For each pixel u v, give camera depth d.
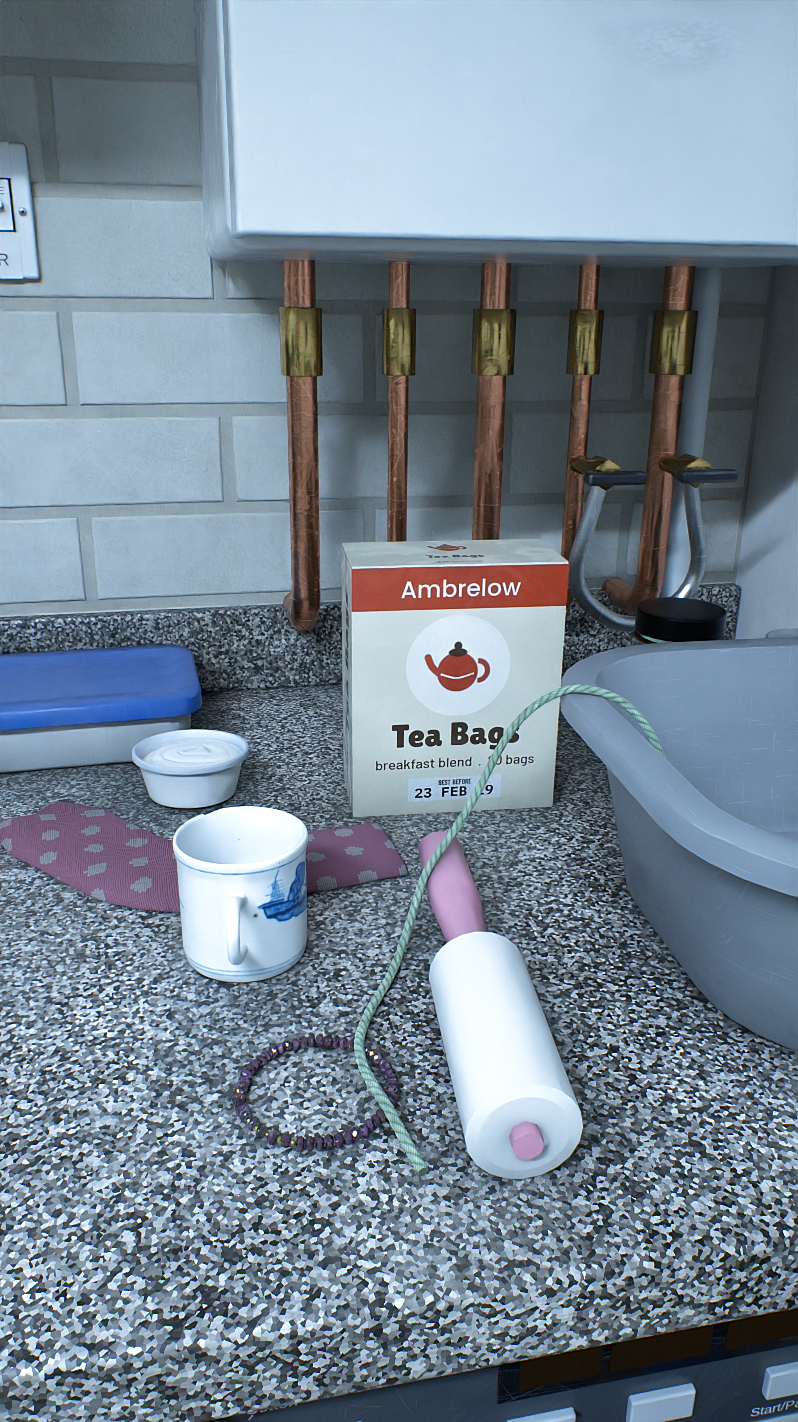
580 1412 0.461
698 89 0.529
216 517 0.854
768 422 0.903
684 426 0.851
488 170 0.523
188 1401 0.346
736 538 0.954
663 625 0.692
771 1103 0.441
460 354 0.847
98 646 0.857
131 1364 0.335
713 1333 0.459
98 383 0.801
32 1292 0.354
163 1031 0.481
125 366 0.800
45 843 0.631
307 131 0.501
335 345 0.826
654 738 0.548
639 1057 0.467
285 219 0.512
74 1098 0.440
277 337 0.815
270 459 0.846
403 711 0.659
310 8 0.483
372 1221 0.383
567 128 0.523
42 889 0.594
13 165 0.734
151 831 0.660
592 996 0.507
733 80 0.531
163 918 0.568
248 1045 0.472
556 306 0.852
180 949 0.541
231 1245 0.373
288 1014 0.493
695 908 0.484
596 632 0.943
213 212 0.651
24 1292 0.354
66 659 0.817
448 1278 0.361
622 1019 0.491
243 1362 0.345
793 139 0.547
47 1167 0.405
